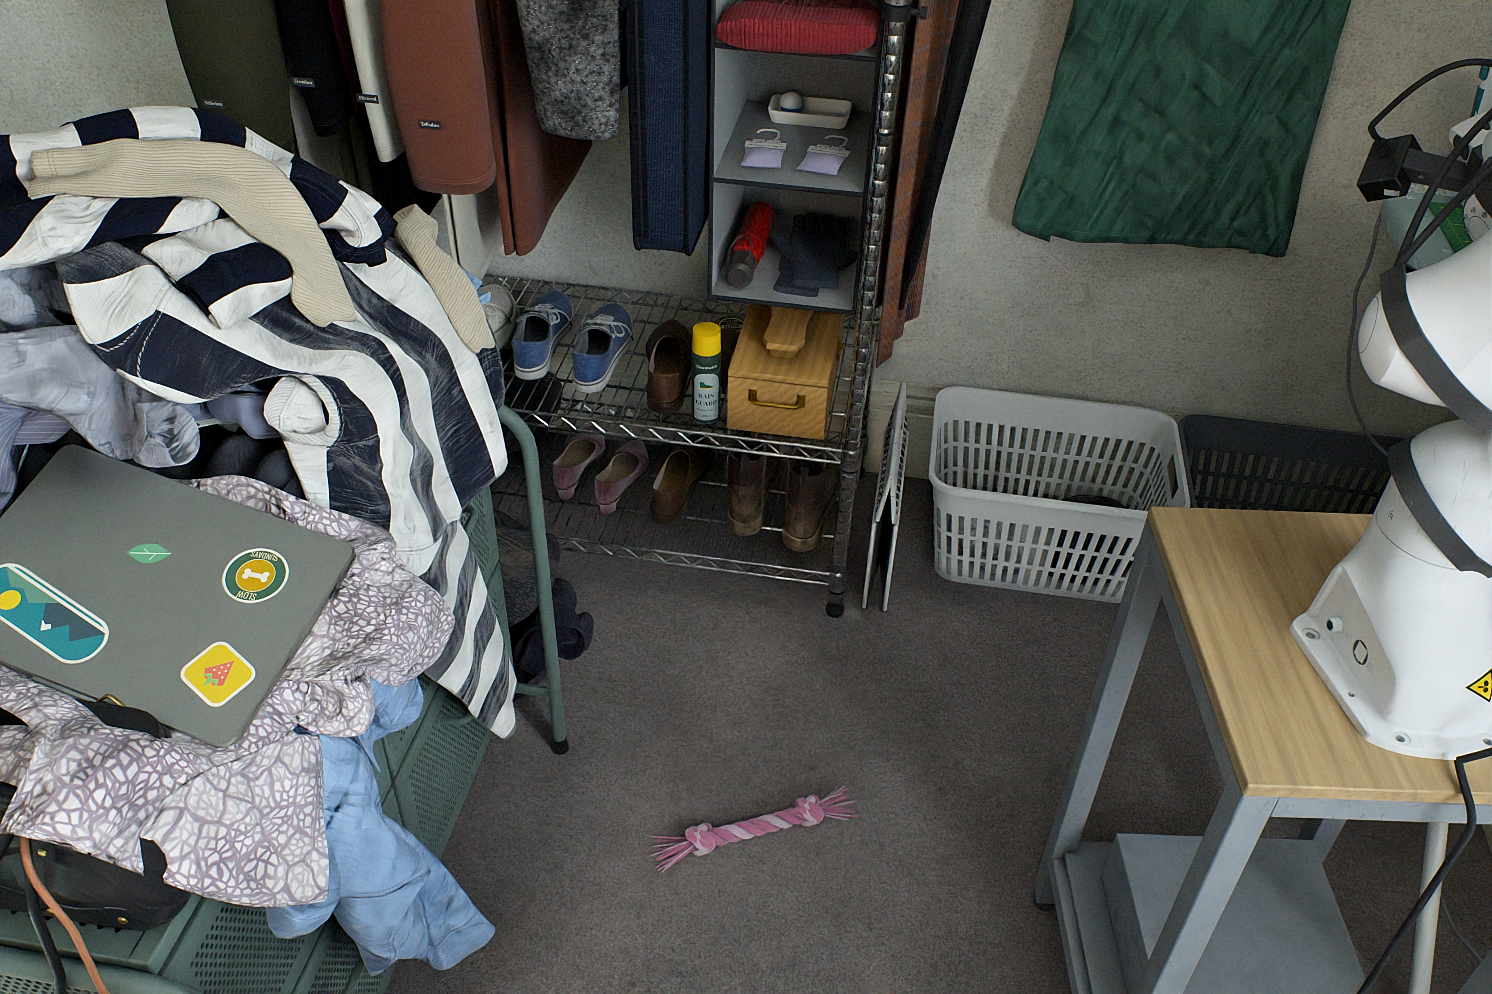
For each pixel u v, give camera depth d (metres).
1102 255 2.269
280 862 1.055
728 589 2.352
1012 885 1.879
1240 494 2.523
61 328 1.113
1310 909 1.578
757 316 2.151
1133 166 2.073
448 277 1.398
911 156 1.840
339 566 1.125
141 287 1.120
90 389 1.100
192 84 1.620
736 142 1.917
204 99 1.623
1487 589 1.129
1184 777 2.045
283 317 1.196
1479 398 1.011
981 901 1.856
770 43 1.672
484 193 2.050
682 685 2.165
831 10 1.684
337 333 1.221
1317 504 2.508
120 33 1.894
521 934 1.791
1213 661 1.206
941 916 1.835
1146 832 1.960
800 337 2.030
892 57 1.642
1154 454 2.436
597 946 1.781
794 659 2.220
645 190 1.717
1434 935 1.705
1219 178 2.069
